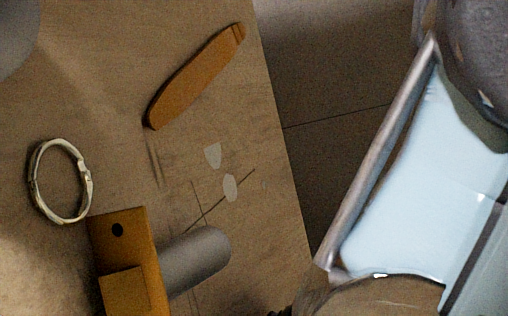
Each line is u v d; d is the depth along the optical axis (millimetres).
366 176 73
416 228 67
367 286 66
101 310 275
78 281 266
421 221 67
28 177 252
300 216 456
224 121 391
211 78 379
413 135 71
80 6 299
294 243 441
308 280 79
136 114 320
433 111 68
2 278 234
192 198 348
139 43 333
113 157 299
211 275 318
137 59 329
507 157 65
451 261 66
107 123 300
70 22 291
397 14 1159
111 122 303
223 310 353
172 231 327
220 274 357
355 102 1203
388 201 69
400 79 1170
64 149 274
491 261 64
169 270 279
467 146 67
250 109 422
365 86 1193
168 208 328
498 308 65
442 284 65
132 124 316
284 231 431
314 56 1220
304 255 450
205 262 304
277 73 1249
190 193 347
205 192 359
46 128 267
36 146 261
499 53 61
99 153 292
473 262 65
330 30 1204
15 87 257
